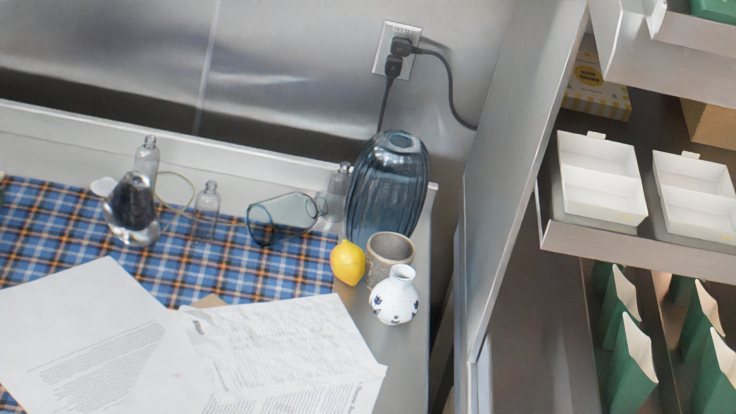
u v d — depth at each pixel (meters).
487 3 2.450
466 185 2.510
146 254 2.243
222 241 2.331
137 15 2.390
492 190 2.215
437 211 2.677
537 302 2.291
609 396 2.090
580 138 2.034
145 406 1.952
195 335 2.106
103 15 2.384
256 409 2.014
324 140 2.565
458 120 2.558
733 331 2.304
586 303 2.146
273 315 2.207
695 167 2.081
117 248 2.233
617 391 2.051
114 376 1.984
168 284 2.197
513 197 2.018
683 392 2.178
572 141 2.033
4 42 2.391
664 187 1.984
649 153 2.106
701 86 1.631
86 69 2.435
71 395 1.932
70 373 1.964
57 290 2.106
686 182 2.062
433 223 2.691
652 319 2.274
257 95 2.499
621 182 1.969
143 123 2.505
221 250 2.310
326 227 2.456
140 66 2.443
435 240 2.714
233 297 2.217
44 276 2.125
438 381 2.754
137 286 2.169
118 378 1.983
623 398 2.058
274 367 2.099
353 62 2.484
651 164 2.078
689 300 2.374
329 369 2.136
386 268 2.291
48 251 2.177
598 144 2.042
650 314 2.291
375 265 2.295
